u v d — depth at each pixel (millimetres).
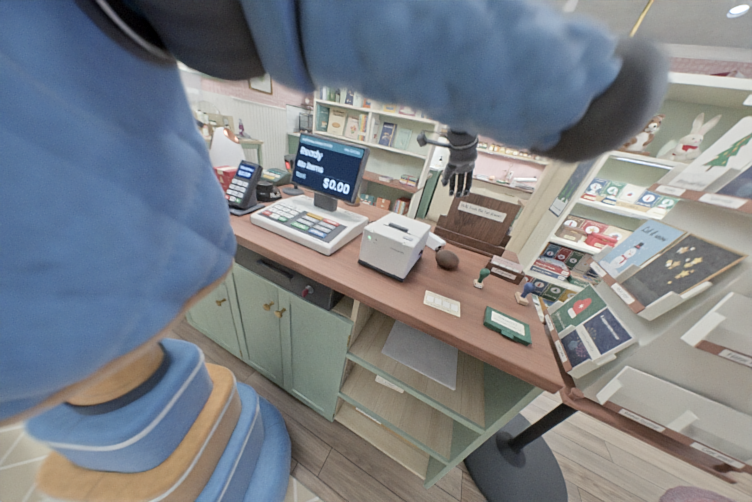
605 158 1332
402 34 134
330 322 658
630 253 617
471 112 170
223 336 1112
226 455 561
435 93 159
